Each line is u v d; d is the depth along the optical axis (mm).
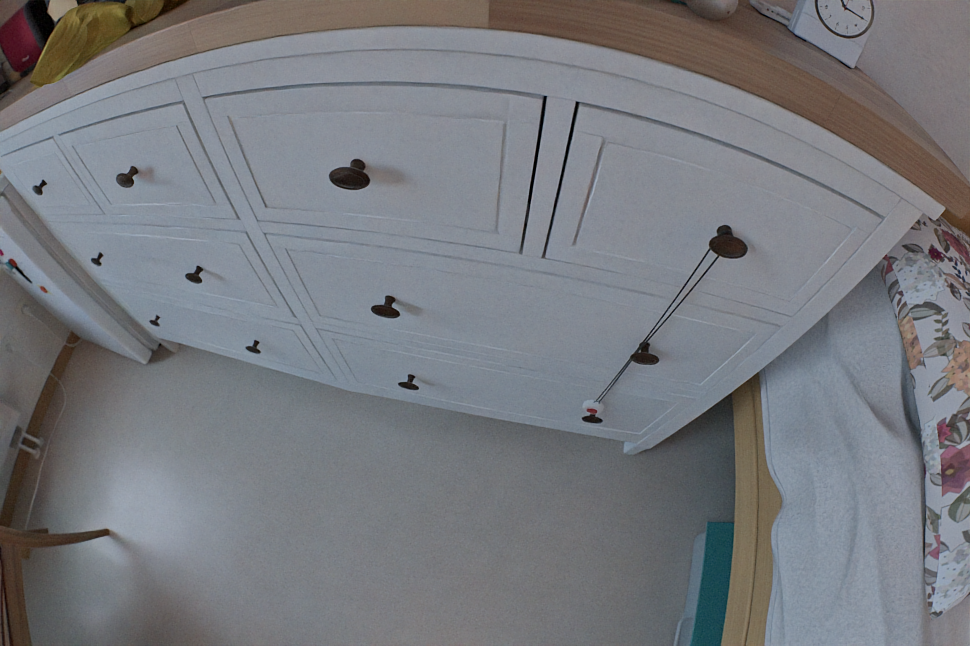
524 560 882
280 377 1110
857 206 249
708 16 191
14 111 262
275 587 809
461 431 1051
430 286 524
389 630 780
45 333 960
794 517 448
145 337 1042
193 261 580
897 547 258
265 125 329
